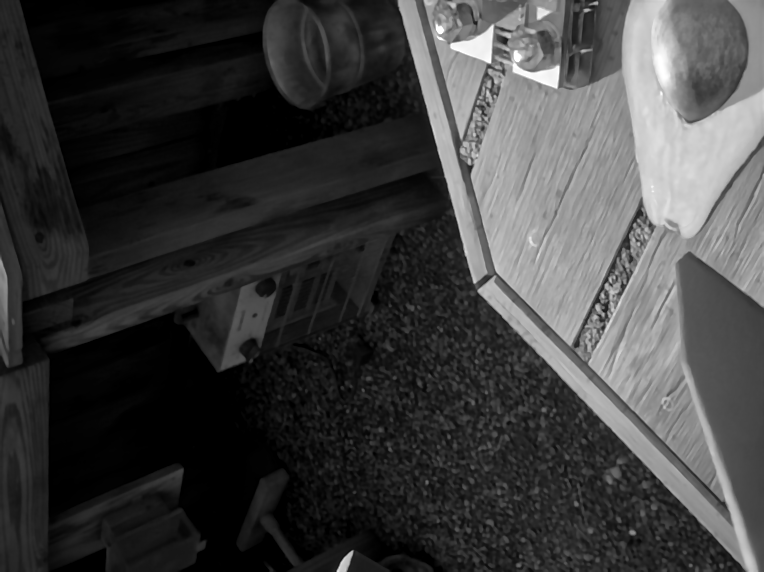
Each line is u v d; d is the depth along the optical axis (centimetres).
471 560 208.5
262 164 162.6
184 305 156.8
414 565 219.9
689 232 39.1
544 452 182.2
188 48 193.6
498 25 46.1
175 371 260.5
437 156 175.7
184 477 278.8
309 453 242.9
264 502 253.4
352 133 172.7
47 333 143.5
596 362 49.4
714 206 38.0
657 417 47.4
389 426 215.0
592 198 46.7
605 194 46.0
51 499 265.2
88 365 240.4
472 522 204.4
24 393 141.3
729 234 41.7
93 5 213.3
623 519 171.8
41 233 129.2
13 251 126.7
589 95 45.1
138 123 202.7
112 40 176.6
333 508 241.6
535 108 47.7
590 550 180.7
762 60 34.6
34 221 128.7
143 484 201.7
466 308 187.2
